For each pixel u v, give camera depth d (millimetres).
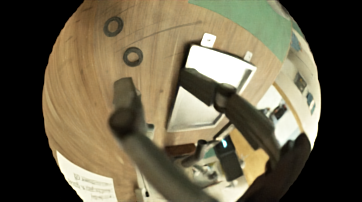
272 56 217
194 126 374
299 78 814
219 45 180
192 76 70
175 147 508
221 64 211
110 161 190
